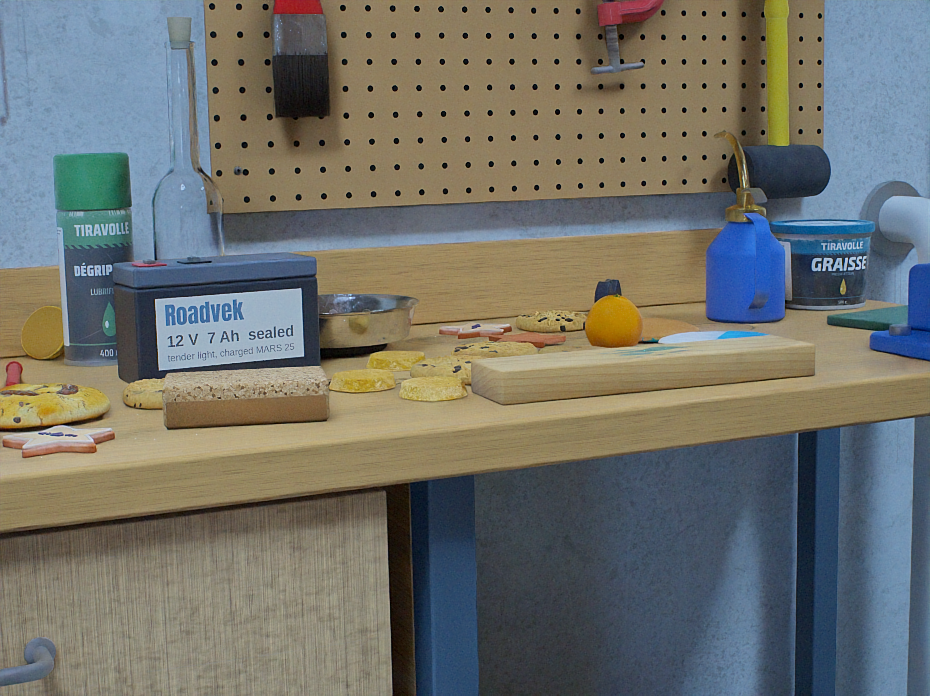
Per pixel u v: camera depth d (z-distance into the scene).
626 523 1.610
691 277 1.587
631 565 1.620
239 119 1.354
